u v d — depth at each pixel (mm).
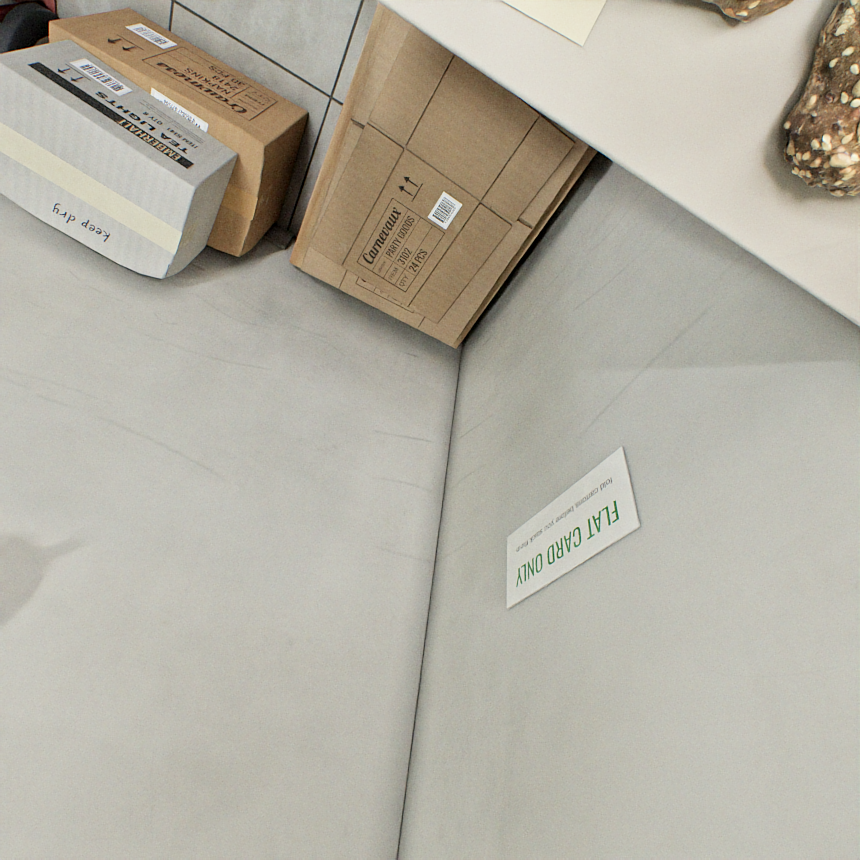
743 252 487
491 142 872
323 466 874
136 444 742
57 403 725
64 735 514
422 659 743
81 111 744
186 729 563
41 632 557
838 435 328
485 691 565
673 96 236
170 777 532
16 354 742
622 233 745
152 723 552
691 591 378
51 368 754
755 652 317
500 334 1072
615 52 228
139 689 565
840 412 334
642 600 417
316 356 1038
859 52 204
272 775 573
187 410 818
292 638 675
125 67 849
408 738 665
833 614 287
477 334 1238
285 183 1148
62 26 828
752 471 375
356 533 822
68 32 827
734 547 362
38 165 797
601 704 410
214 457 788
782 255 278
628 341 606
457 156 895
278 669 644
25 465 655
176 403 816
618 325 643
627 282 669
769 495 354
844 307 293
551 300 889
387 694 687
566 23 223
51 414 711
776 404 381
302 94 1051
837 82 213
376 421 1003
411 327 1265
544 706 469
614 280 705
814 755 267
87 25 869
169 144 817
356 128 893
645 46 225
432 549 873
